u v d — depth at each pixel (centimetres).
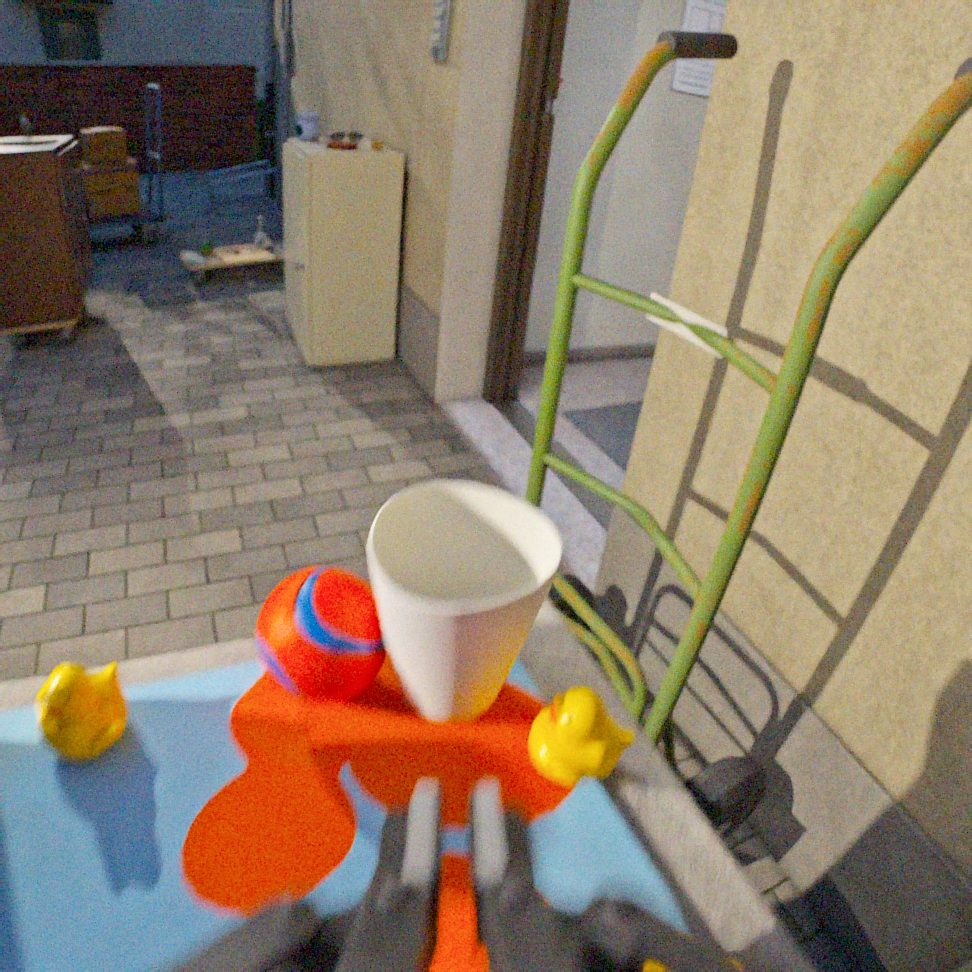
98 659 125.9
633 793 29.3
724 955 9.1
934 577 74.7
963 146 62.4
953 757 73.5
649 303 72.8
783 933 23.7
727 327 103.3
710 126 97.6
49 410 208.1
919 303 71.6
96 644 129.1
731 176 96.0
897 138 69.4
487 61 179.2
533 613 27.2
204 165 668.7
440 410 234.8
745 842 107.5
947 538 72.5
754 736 107.7
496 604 24.8
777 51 82.3
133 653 128.9
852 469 85.0
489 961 10.8
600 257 263.4
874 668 84.7
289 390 236.4
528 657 36.1
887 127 70.3
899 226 71.9
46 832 23.4
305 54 381.8
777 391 56.0
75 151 247.8
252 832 25.2
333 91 322.3
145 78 593.1
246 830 25.2
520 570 31.2
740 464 105.5
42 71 548.8
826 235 82.3
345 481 191.6
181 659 32.9
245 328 283.1
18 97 551.4
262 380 241.3
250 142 676.4
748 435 102.9
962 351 67.5
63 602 137.4
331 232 229.0
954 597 72.3
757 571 104.9
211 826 25.1
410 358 254.1
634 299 73.9
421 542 31.8
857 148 74.8
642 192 254.1
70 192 234.0
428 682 28.3
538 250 250.2
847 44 72.3
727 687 113.3
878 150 72.1
